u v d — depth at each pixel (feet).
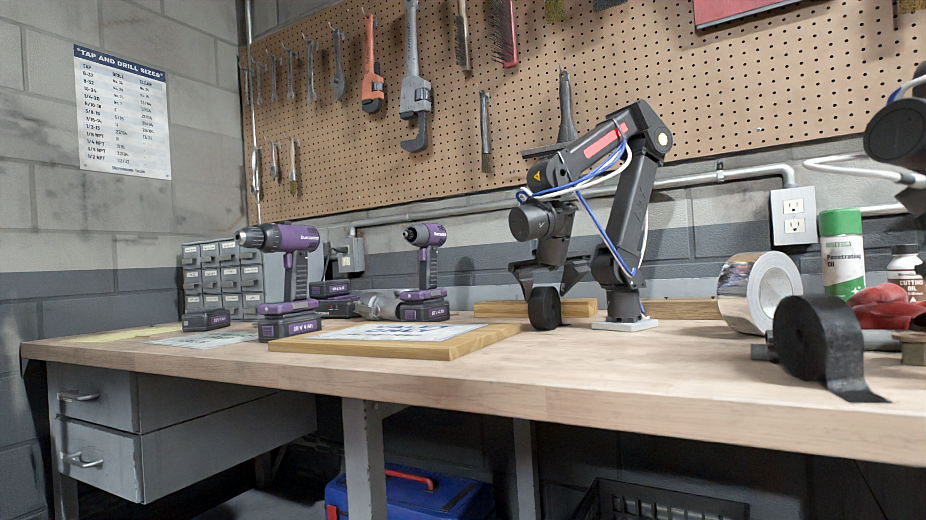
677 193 3.774
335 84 5.353
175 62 5.804
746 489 3.586
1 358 4.291
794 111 3.312
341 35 5.474
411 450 5.209
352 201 5.457
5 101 4.414
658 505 3.911
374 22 5.212
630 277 2.633
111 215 5.114
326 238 5.788
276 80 6.069
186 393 3.868
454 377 1.951
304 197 5.863
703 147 3.607
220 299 5.183
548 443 4.389
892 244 3.121
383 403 2.532
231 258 5.075
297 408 4.817
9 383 4.328
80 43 4.956
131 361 3.313
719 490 3.679
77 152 4.879
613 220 2.983
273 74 5.900
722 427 1.456
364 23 5.292
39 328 4.535
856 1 3.126
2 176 4.366
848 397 1.376
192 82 5.975
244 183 6.530
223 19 6.397
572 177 2.703
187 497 5.636
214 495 5.921
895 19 3.030
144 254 5.377
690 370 1.807
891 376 1.564
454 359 2.297
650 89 3.788
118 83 5.239
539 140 4.278
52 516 4.540
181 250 5.739
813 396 1.409
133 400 3.553
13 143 4.447
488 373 1.964
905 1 2.906
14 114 4.465
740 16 3.392
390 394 2.126
